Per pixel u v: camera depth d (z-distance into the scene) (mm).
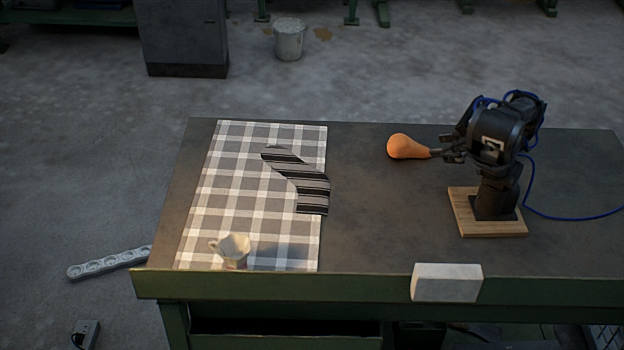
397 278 1093
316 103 3104
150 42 3058
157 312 2091
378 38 3662
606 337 1894
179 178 1388
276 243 1244
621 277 1220
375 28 3758
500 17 3952
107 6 3376
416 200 1367
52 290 2142
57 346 1974
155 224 2407
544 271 1223
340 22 3799
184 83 3192
